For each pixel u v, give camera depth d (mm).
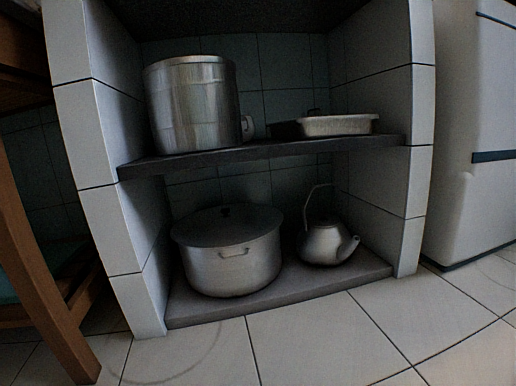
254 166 916
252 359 488
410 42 463
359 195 816
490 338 422
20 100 539
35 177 743
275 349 508
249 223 648
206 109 490
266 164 923
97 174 417
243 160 491
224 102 512
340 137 540
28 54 364
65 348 387
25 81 384
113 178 427
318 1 552
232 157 484
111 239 462
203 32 696
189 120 487
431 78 498
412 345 460
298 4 567
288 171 951
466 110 511
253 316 616
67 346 386
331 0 546
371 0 534
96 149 403
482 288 572
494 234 663
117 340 556
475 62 461
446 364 398
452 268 669
